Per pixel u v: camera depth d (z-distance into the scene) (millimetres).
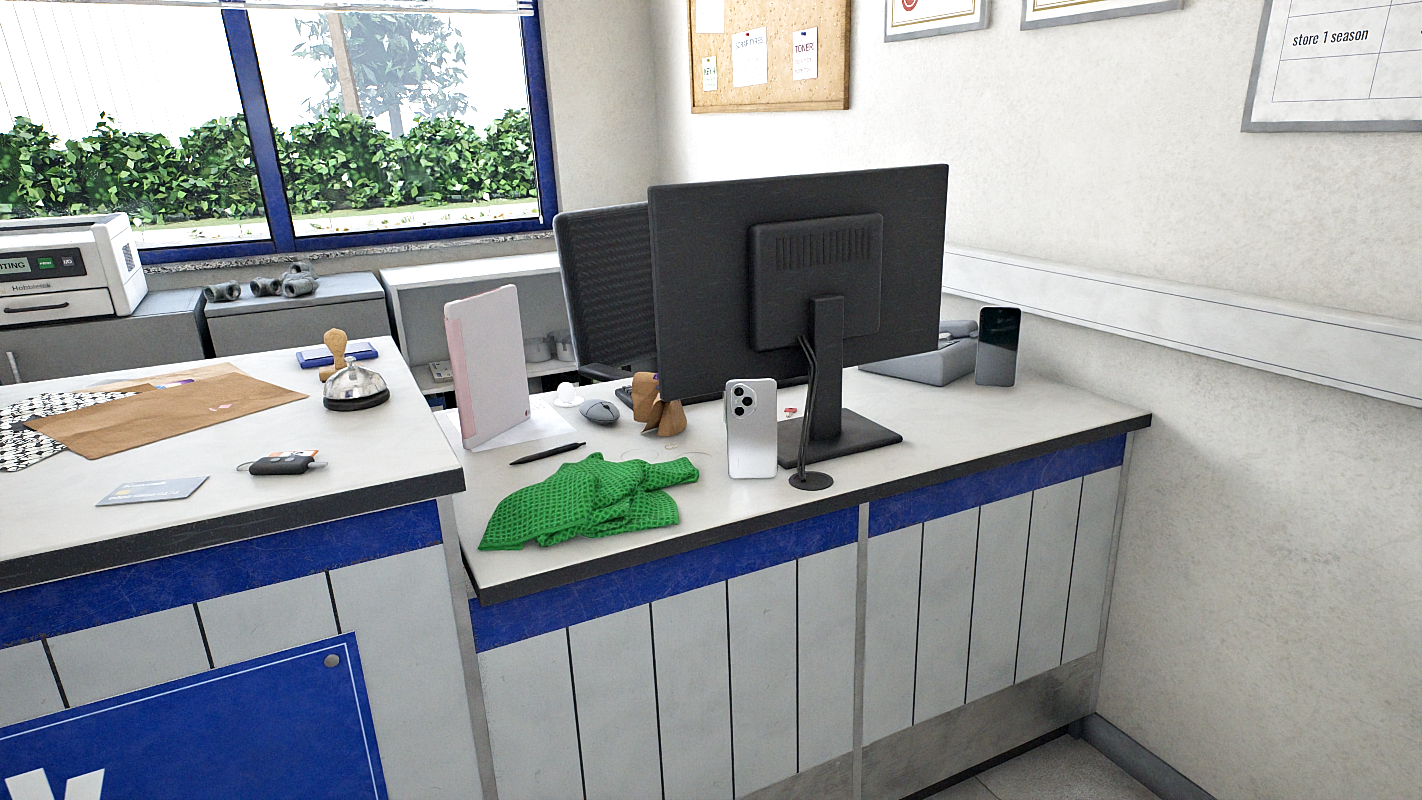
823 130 2248
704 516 1172
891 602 1389
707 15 2683
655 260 1223
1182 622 1526
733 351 1323
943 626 1464
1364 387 1150
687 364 1293
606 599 1137
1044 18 1544
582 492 1133
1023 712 1639
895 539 1351
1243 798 1484
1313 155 1200
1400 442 1168
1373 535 1219
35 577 792
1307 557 1307
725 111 2678
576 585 1110
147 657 903
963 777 1683
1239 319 1283
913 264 1431
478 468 1360
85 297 2235
